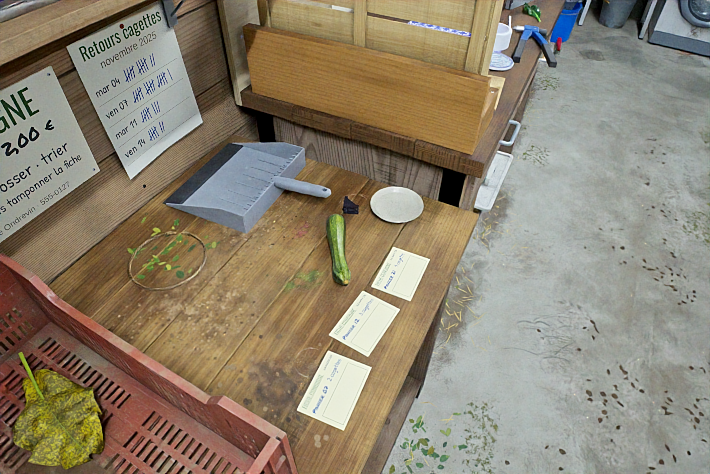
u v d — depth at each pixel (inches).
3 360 26.20
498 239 77.39
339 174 40.23
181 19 34.93
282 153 41.24
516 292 69.50
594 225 80.18
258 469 16.94
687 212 83.08
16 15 18.81
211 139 43.27
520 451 52.83
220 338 28.47
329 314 29.91
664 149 97.59
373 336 28.72
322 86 38.27
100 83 30.39
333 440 24.18
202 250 33.70
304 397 25.82
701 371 60.07
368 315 29.83
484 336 63.97
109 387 25.99
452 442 53.58
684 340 63.56
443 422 55.29
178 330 28.81
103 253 33.30
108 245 33.87
